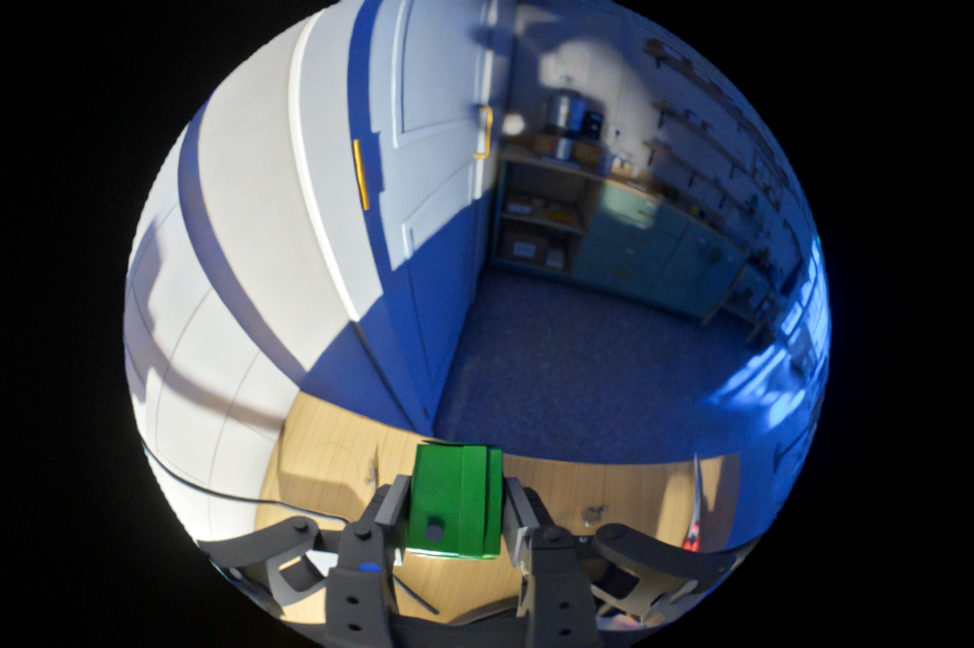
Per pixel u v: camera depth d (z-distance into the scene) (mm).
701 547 90
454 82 375
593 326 1506
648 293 1552
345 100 139
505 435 1056
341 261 240
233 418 117
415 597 97
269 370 164
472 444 89
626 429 1071
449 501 74
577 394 1200
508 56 763
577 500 165
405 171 350
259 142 88
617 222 1235
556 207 1548
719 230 1040
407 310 526
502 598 106
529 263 1697
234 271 116
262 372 155
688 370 1313
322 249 215
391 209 348
